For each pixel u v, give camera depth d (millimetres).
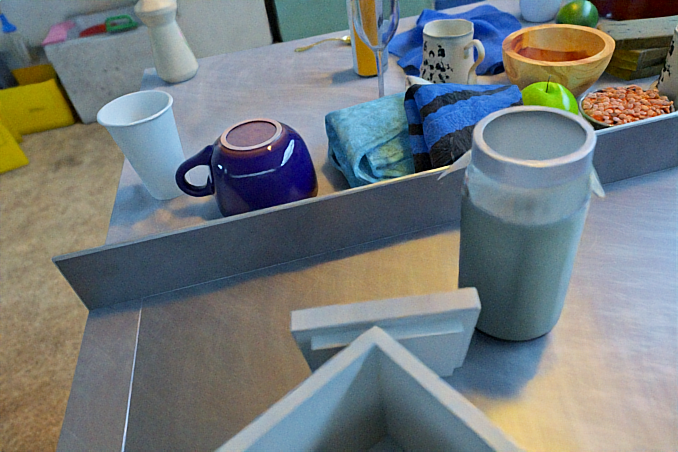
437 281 454
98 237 2034
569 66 613
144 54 2680
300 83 813
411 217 496
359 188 459
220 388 395
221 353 421
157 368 417
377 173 524
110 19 2555
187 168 543
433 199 487
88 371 421
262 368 405
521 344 395
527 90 566
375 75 797
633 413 344
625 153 508
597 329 398
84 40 2588
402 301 295
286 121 721
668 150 520
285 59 896
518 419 349
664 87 598
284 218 459
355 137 539
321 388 260
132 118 586
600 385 362
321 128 694
